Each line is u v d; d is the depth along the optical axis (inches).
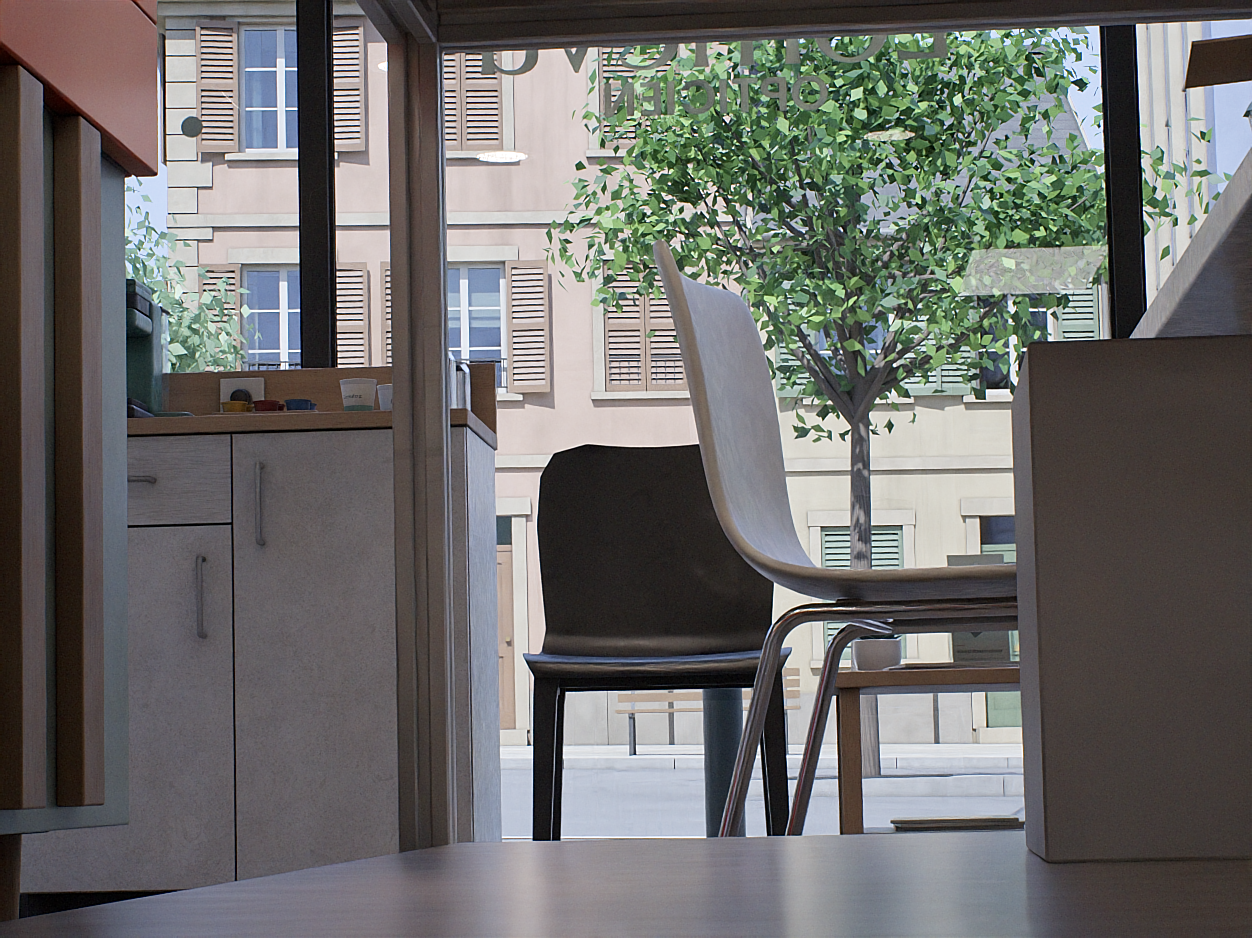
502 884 48.38
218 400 222.24
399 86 79.53
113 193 93.16
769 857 59.71
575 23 79.27
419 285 79.30
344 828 202.61
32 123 80.96
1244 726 52.63
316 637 203.91
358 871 56.69
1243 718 52.65
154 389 214.25
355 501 204.57
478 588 209.00
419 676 78.36
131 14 92.39
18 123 79.75
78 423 85.32
